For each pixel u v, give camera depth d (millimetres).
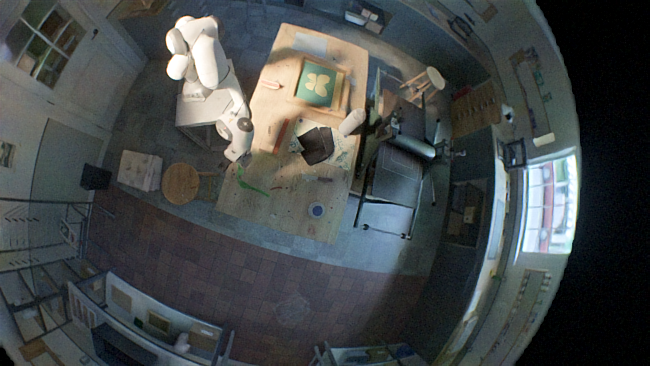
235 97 751
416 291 1665
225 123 740
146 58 2115
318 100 1134
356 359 1391
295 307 1695
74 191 1527
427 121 2018
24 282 507
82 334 829
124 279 1714
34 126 831
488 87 1171
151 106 2044
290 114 1124
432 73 1480
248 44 2170
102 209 1809
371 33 2185
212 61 536
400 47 2095
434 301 1333
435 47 1701
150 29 1518
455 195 1697
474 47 1318
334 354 1427
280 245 1806
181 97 1144
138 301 1531
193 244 1804
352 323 1637
